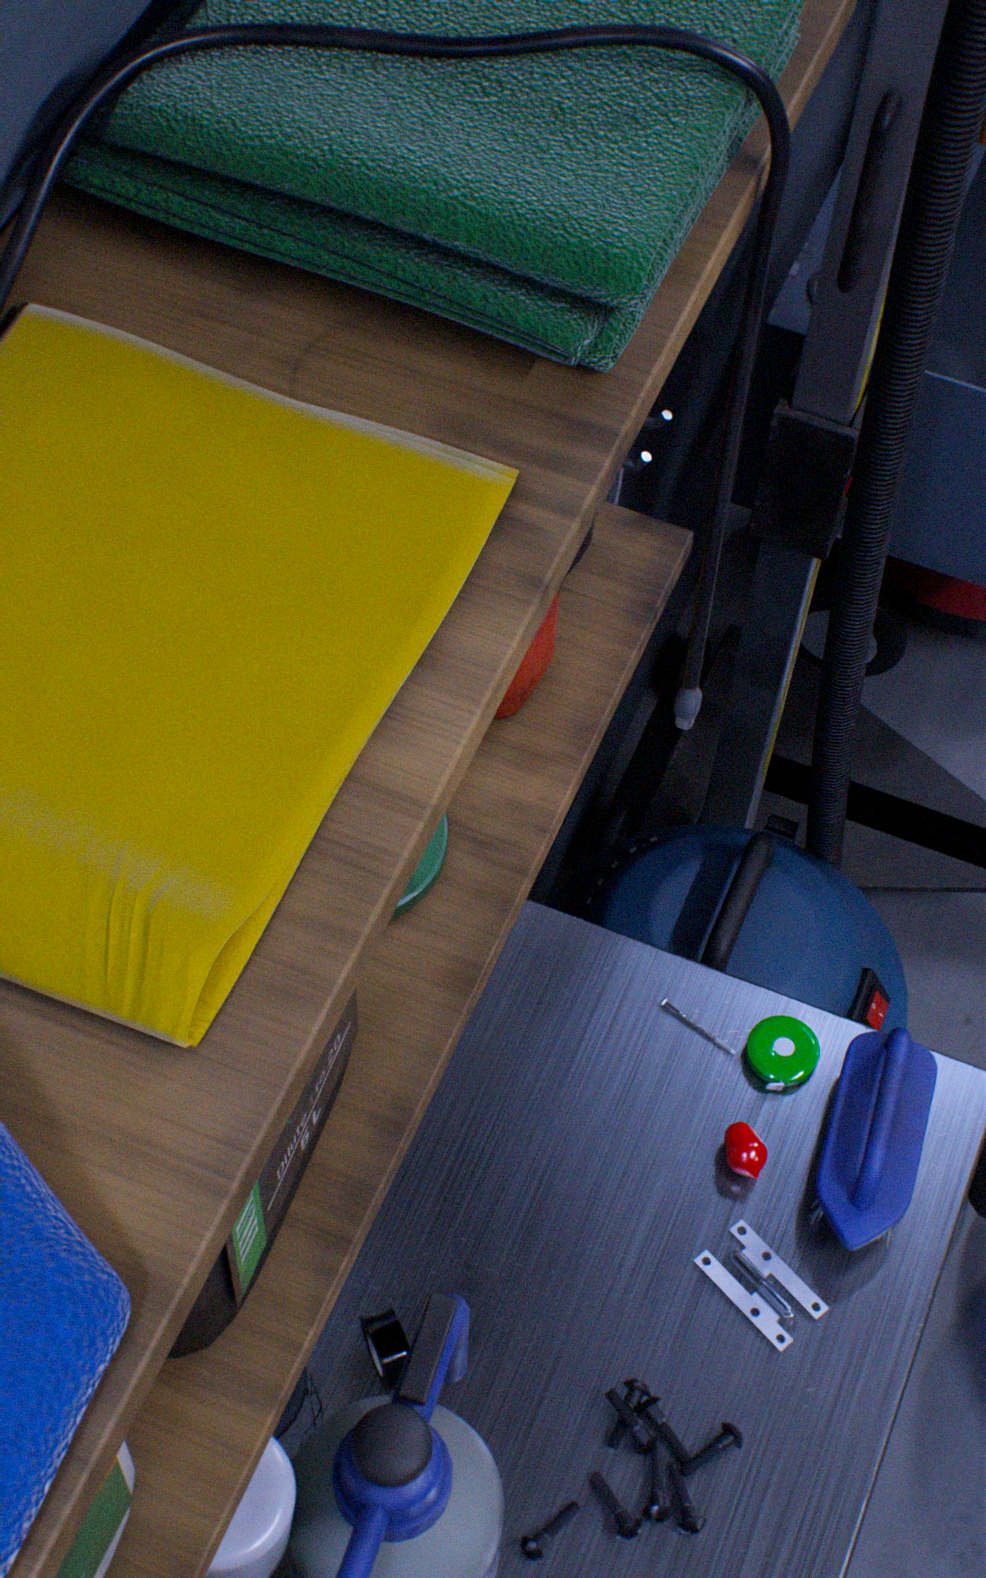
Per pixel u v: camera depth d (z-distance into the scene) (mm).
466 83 736
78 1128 568
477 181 699
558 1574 1330
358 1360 1396
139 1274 547
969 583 2544
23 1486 507
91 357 705
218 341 719
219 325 722
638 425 721
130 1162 563
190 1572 889
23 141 742
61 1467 521
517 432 702
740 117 746
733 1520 1351
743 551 2817
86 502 672
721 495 900
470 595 666
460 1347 1263
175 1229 554
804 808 2502
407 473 683
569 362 698
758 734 2173
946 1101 1510
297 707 634
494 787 1099
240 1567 1090
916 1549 2149
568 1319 1416
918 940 2518
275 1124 577
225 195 719
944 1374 2245
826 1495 1362
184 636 646
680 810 2494
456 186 696
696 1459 1357
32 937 581
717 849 1958
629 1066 1515
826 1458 1374
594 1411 1384
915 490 1907
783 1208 1463
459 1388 1389
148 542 665
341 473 682
